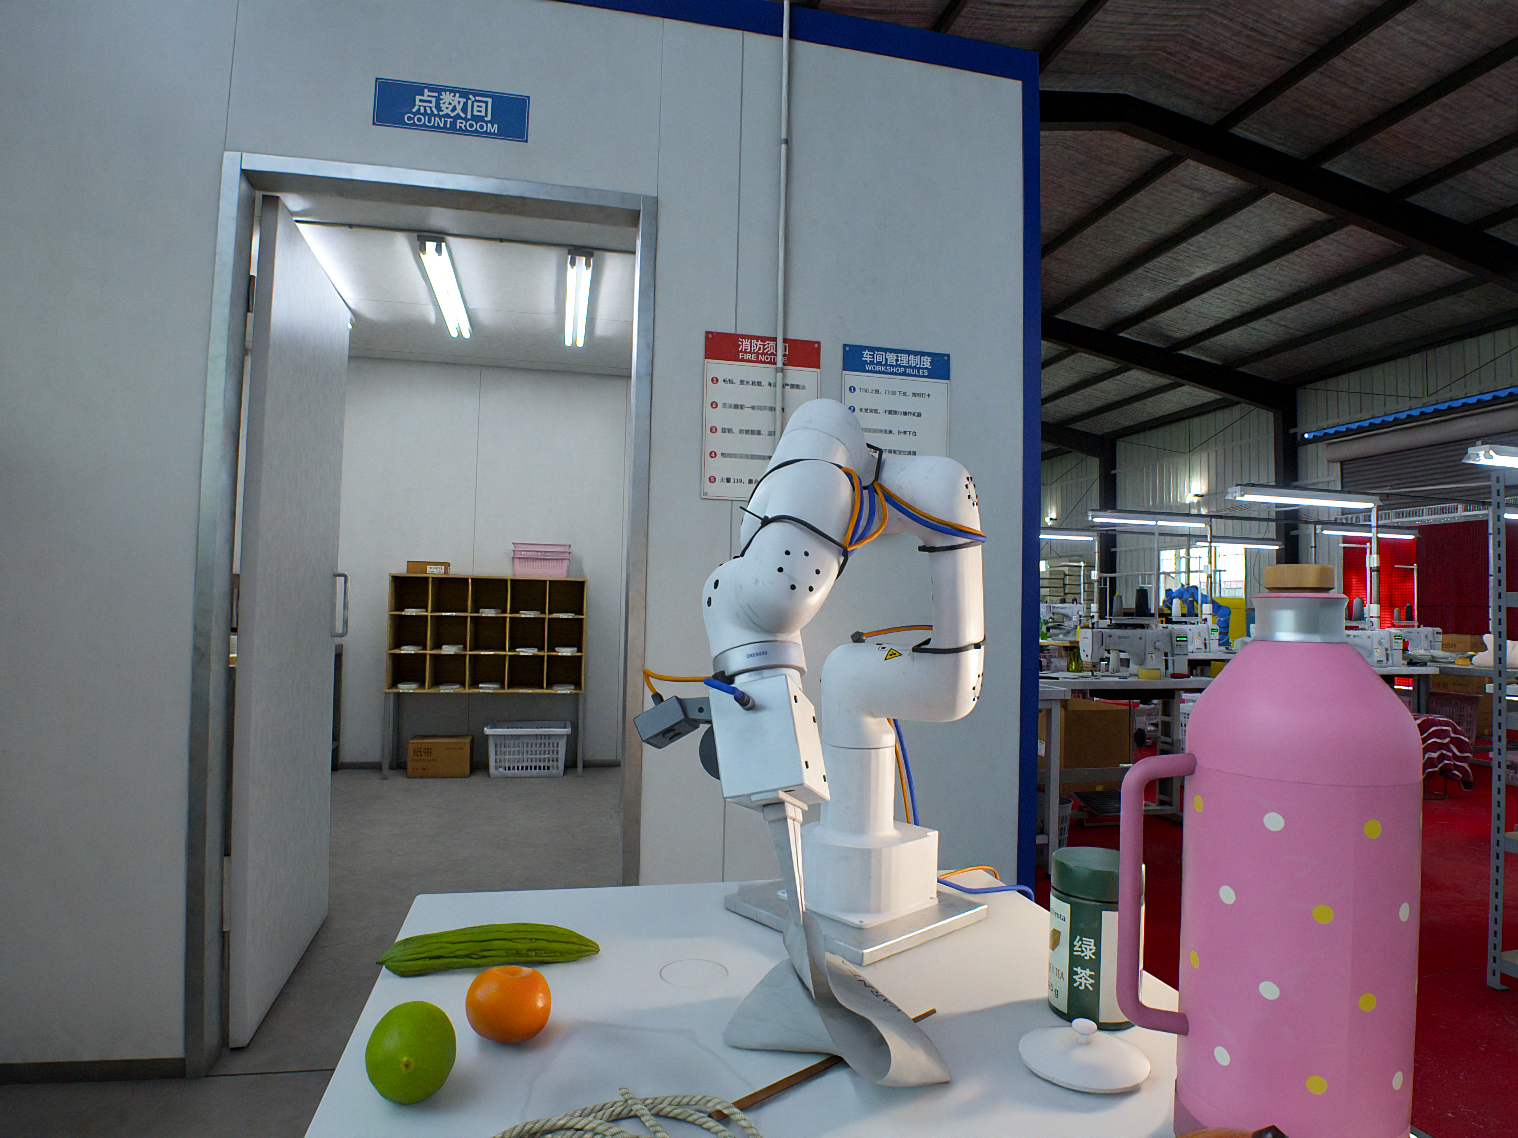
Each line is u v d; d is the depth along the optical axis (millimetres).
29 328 1815
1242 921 486
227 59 1922
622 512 5773
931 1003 731
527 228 3504
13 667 1788
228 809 3462
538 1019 637
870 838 909
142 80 1880
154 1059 1821
